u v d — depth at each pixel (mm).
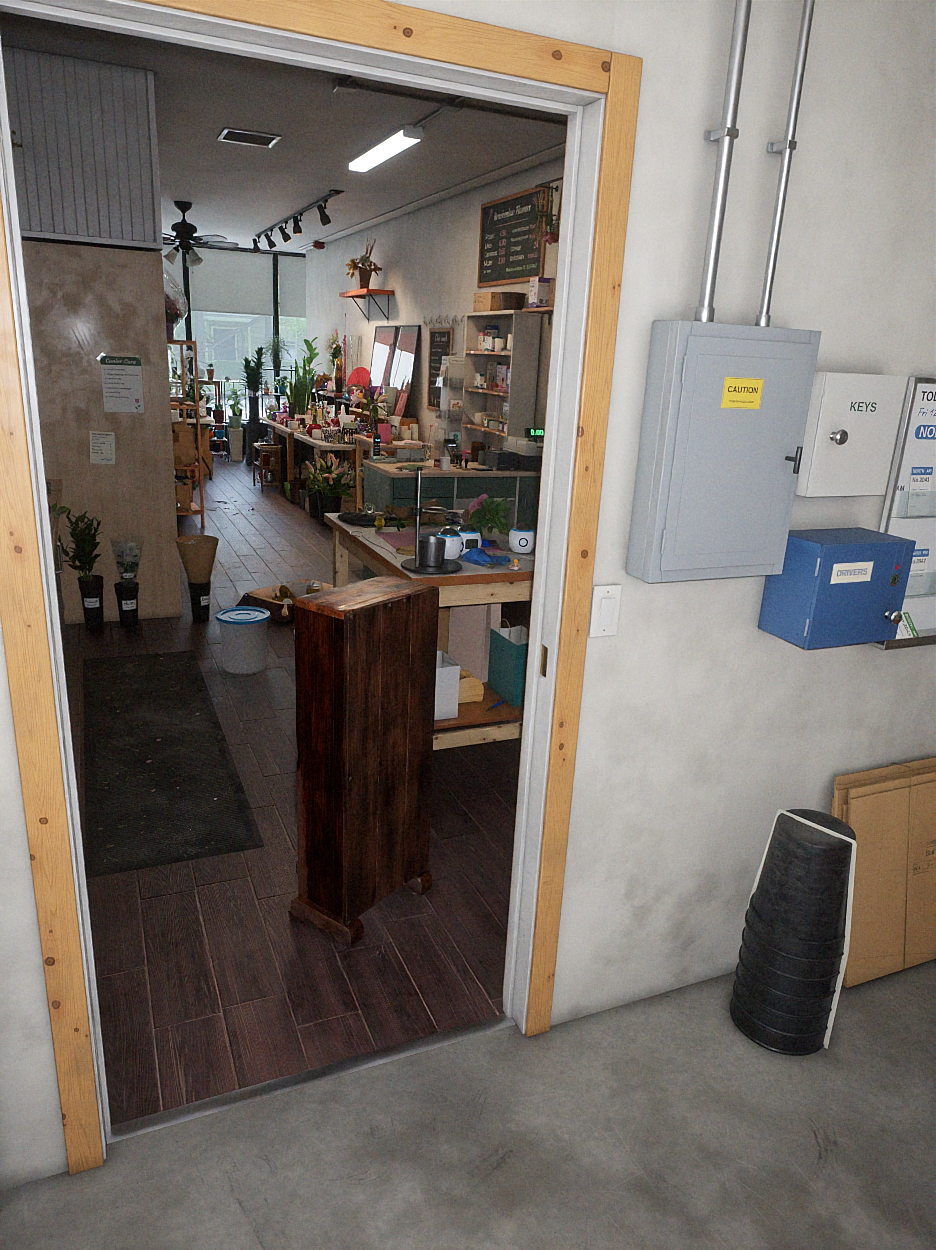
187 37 1312
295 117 5134
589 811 2031
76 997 1628
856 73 1725
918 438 2079
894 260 1905
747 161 1686
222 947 2422
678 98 1590
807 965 2067
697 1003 2304
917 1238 1705
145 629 5032
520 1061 2084
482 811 3219
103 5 1226
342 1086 1986
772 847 2105
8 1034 1611
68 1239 1619
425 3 1372
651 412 1731
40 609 1398
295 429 9395
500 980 2351
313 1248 1626
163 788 3254
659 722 2036
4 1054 1620
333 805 2352
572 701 1894
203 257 12146
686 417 1693
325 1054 2074
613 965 2225
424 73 1449
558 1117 1935
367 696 2285
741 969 2215
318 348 11908
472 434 7050
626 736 2007
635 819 2100
